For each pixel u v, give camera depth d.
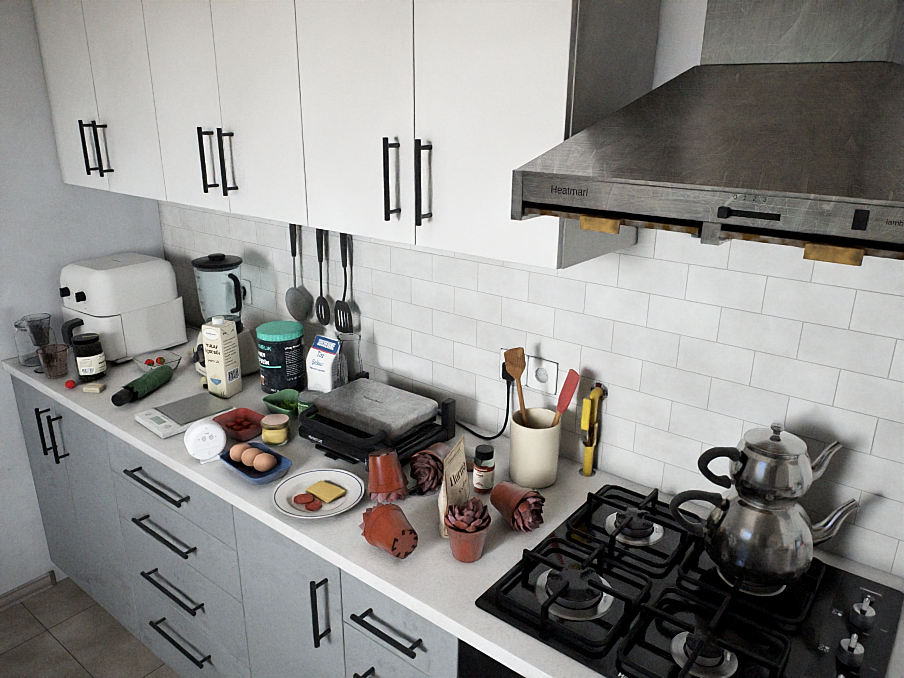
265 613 1.609
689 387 1.447
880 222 0.748
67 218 2.345
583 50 1.115
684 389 1.456
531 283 1.629
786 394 1.327
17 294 2.273
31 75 2.172
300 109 1.500
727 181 0.847
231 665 1.798
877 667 1.068
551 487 1.566
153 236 2.599
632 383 1.529
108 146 2.054
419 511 1.469
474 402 1.838
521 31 1.126
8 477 2.372
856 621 1.150
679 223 0.906
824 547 1.356
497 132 1.203
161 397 2.009
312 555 1.419
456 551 1.304
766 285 1.300
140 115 1.902
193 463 1.650
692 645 1.074
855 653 1.061
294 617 1.530
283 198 1.610
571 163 0.984
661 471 1.539
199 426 1.633
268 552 1.529
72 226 2.363
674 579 1.260
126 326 2.228
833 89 0.901
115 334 2.200
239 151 1.669
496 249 1.268
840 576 1.273
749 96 0.952
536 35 1.112
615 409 1.573
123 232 2.506
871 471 1.267
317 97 1.457
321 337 2.010
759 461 1.154
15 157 2.185
